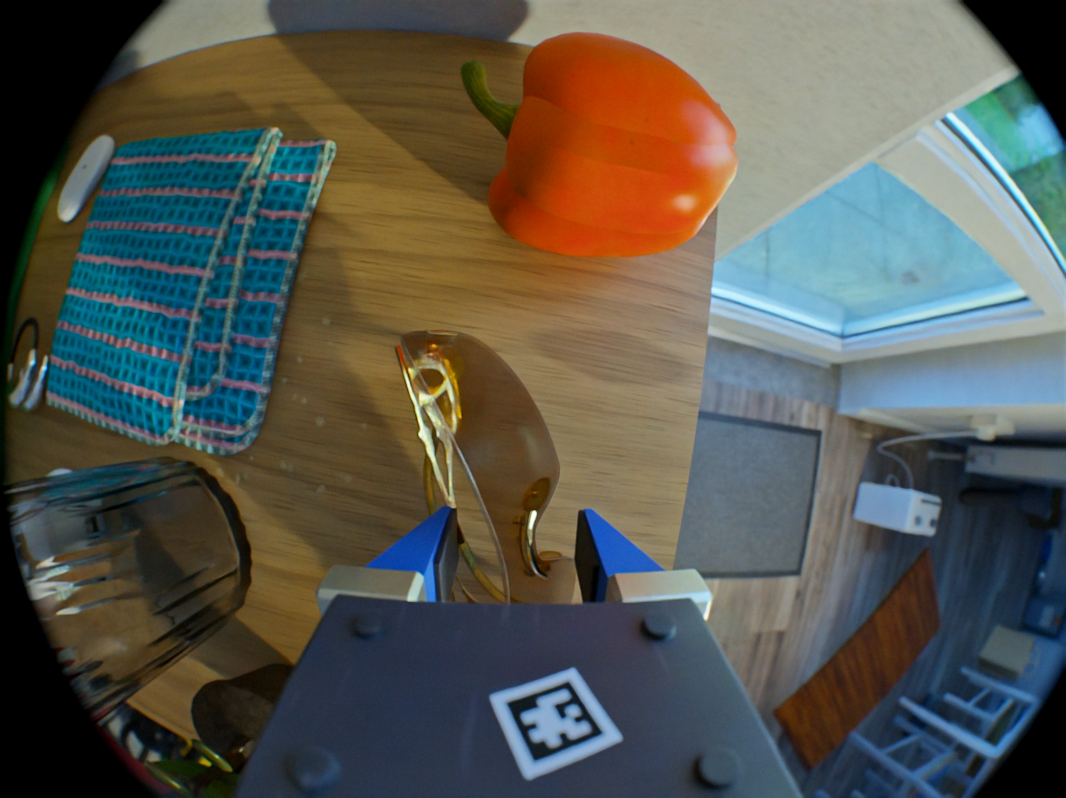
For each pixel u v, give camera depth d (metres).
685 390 0.175
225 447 0.136
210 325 0.131
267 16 0.127
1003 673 1.199
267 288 0.139
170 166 0.123
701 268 0.178
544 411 0.164
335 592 0.076
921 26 0.084
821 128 0.180
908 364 0.908
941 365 0.798
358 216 0.152
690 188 0.108
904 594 1.215
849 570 1.168
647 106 0.099
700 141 0.105
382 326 0.153
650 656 0.060
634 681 0.054
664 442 0.173
